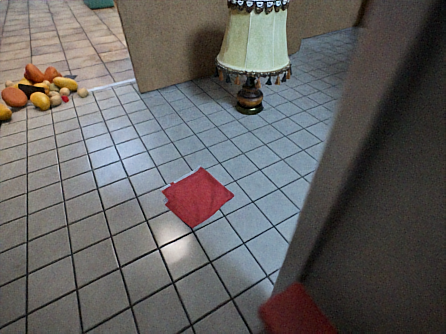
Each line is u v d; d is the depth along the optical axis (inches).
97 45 72.73
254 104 42.18
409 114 5.56
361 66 5.48
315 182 8.25
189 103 46.87
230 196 29.09
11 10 107.59
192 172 33.19
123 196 30.61
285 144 37.38
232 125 41.28
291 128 40.35
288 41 60.44
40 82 50.84
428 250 6.33
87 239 26.36
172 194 30.06
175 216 28.31
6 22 93.05
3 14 102.26
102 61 63.69
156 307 21.42
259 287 22.46
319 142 37.68
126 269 23.91
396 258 7.27
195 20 46.29
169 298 21.93
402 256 7.07
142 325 20.45
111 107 46.46
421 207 6.08
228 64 36.06
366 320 9.53
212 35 49.73
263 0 30.53
